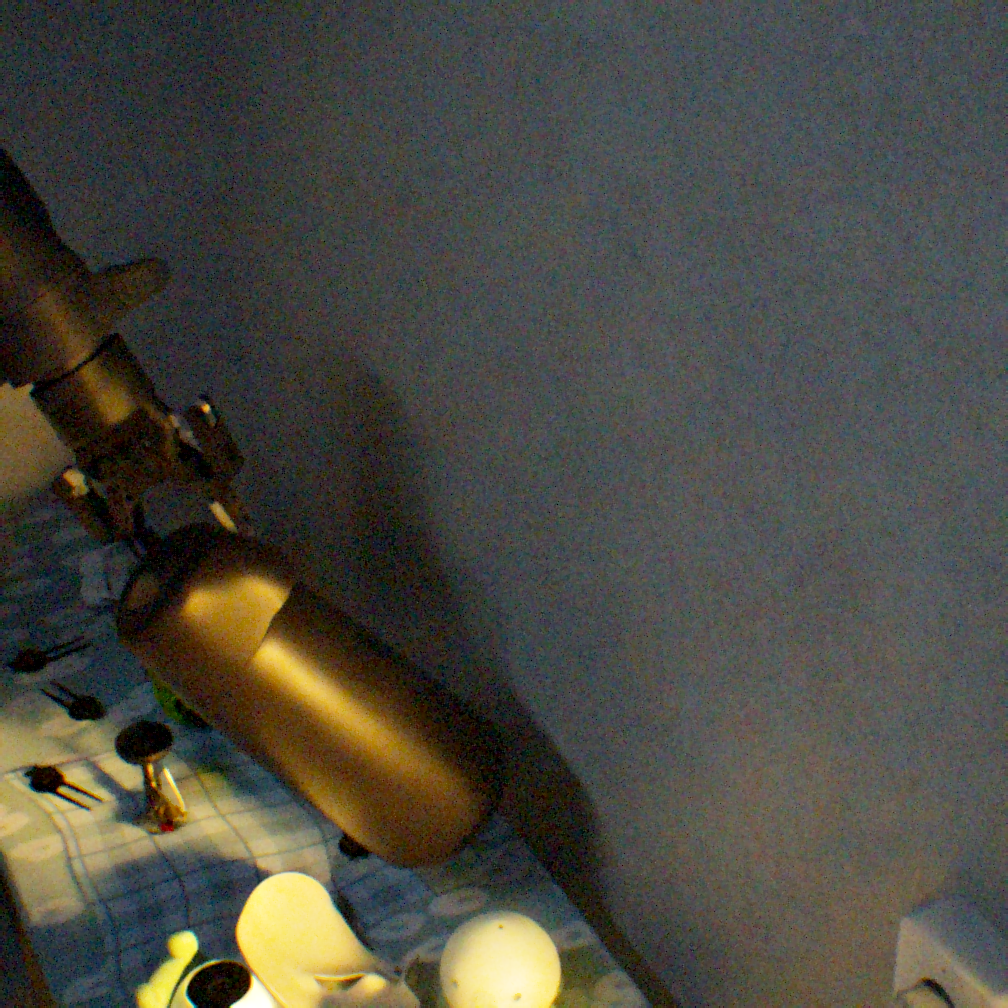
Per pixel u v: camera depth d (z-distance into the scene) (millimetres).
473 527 1609
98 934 1423
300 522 2092
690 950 1407
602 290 1284
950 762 1030
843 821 1153
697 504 1231
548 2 1256
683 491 1245
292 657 1286
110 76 1937
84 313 1260
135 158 1987
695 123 1121
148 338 2080
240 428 2182
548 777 1588
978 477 949
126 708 1679
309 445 1991
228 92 1967
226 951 1407
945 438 967
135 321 2064
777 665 1184
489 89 1374
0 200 1230
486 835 1525
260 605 1268
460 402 1569
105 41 1919
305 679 1290
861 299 1007
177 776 1593
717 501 1206
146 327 2074
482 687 1683
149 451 1296
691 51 1105
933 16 895
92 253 2008
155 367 2099
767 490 1145
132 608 1283
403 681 1346
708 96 1100
